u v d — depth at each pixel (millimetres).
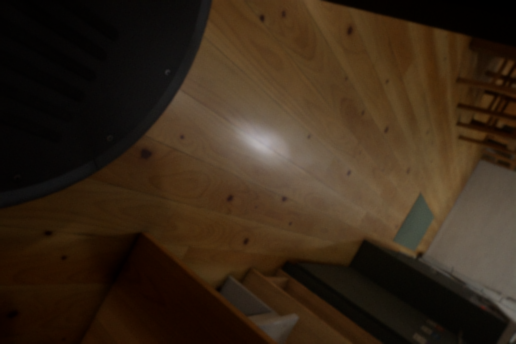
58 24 328
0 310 677
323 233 1768
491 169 5144
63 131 375
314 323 1203
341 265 2260
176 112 775
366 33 1220
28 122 345
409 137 2122
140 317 802
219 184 994
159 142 777
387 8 187
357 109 1430
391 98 1644
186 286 764
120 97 405
